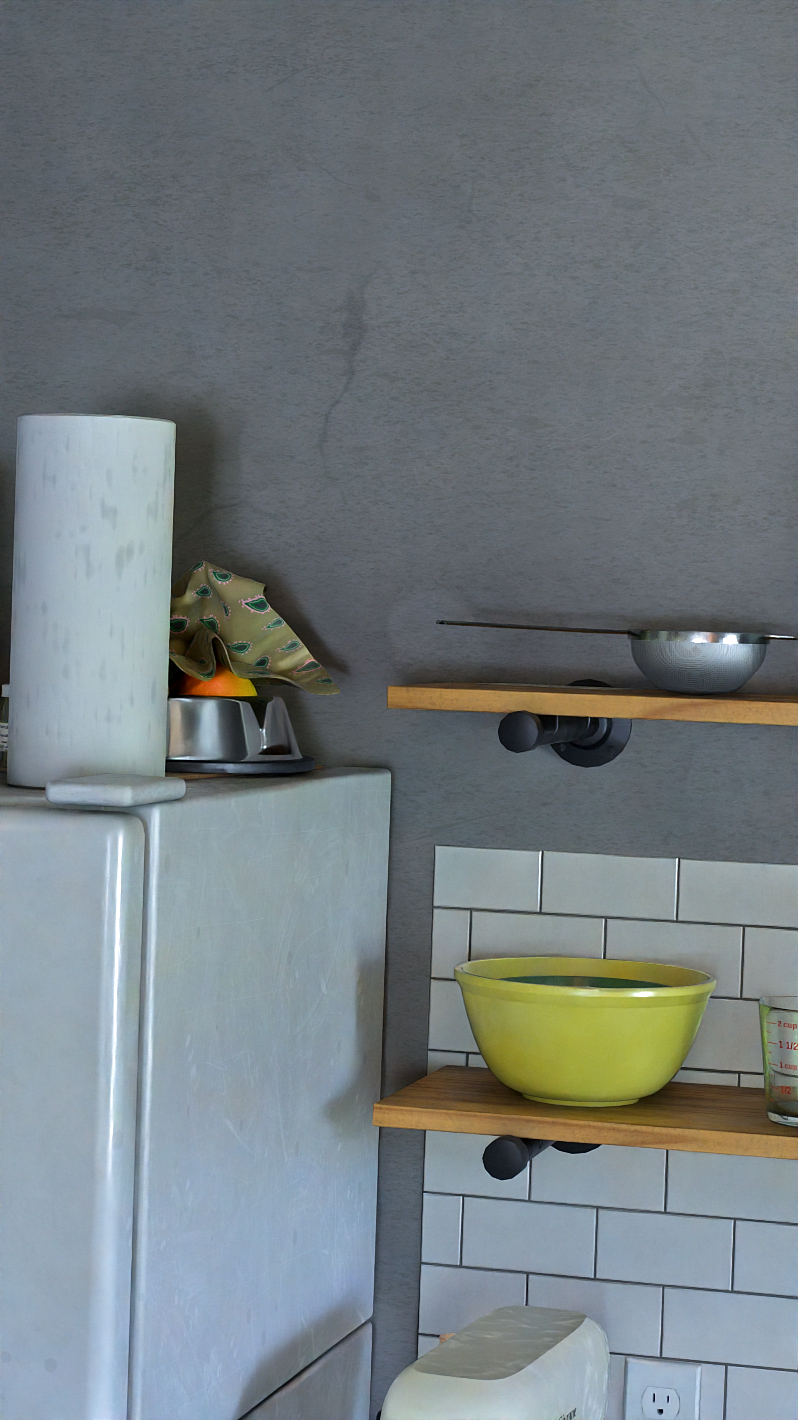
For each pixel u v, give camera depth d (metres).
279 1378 2.518
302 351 2.834
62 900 2.126
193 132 2.856
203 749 2.536
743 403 2.726
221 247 2.852
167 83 2.862
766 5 2.712
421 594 2.809
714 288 2.731
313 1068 2.574
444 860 2.807
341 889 2.632
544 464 2.776
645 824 2.759
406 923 2.821
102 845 2.117
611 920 2.768
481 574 2.794
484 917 2.799
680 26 2.733
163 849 2.191
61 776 2.283
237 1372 2.409
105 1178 2.125
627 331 2.752
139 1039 2.185
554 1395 2.393
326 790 2.576
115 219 2.879
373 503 2.819
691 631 2.533
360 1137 2.723
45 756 2.287
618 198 2.751
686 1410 2.755
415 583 2.811
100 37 2.879
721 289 2.729
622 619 2.760
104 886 2.118
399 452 2.811
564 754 2.771
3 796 2.211
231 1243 2.381
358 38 2.812
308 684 2.614
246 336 2.848
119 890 2.120
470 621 2.798
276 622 2.613
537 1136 2.533
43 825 2.130
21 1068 2.137
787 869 2.724
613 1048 2.547
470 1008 2.610
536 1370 2.382
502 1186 2.801
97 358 2.887
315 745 2.840
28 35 2.898
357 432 2.822
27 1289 2.140
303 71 2.827
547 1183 2.789
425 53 2.795
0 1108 2.142
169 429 2.313
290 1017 2.505
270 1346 2.490
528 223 2.774
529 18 2.769
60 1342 2.134
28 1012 2.134
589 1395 2.485
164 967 2.204
